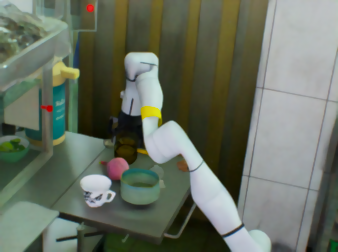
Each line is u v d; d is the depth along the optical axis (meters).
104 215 1.824
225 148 2.818
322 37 2.289
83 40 2.783
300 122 2.451
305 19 2.281
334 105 2.382
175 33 2.663
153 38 2.684
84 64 2.831
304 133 2.465
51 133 2.058
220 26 2.589
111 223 1.791
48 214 1.789
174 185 2.005
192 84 2.729
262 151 2.549
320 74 2.349
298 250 2.692
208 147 2.823
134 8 2.669
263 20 2.515
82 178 1.998
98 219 1.803
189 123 2.819
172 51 2.700
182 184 2.015
